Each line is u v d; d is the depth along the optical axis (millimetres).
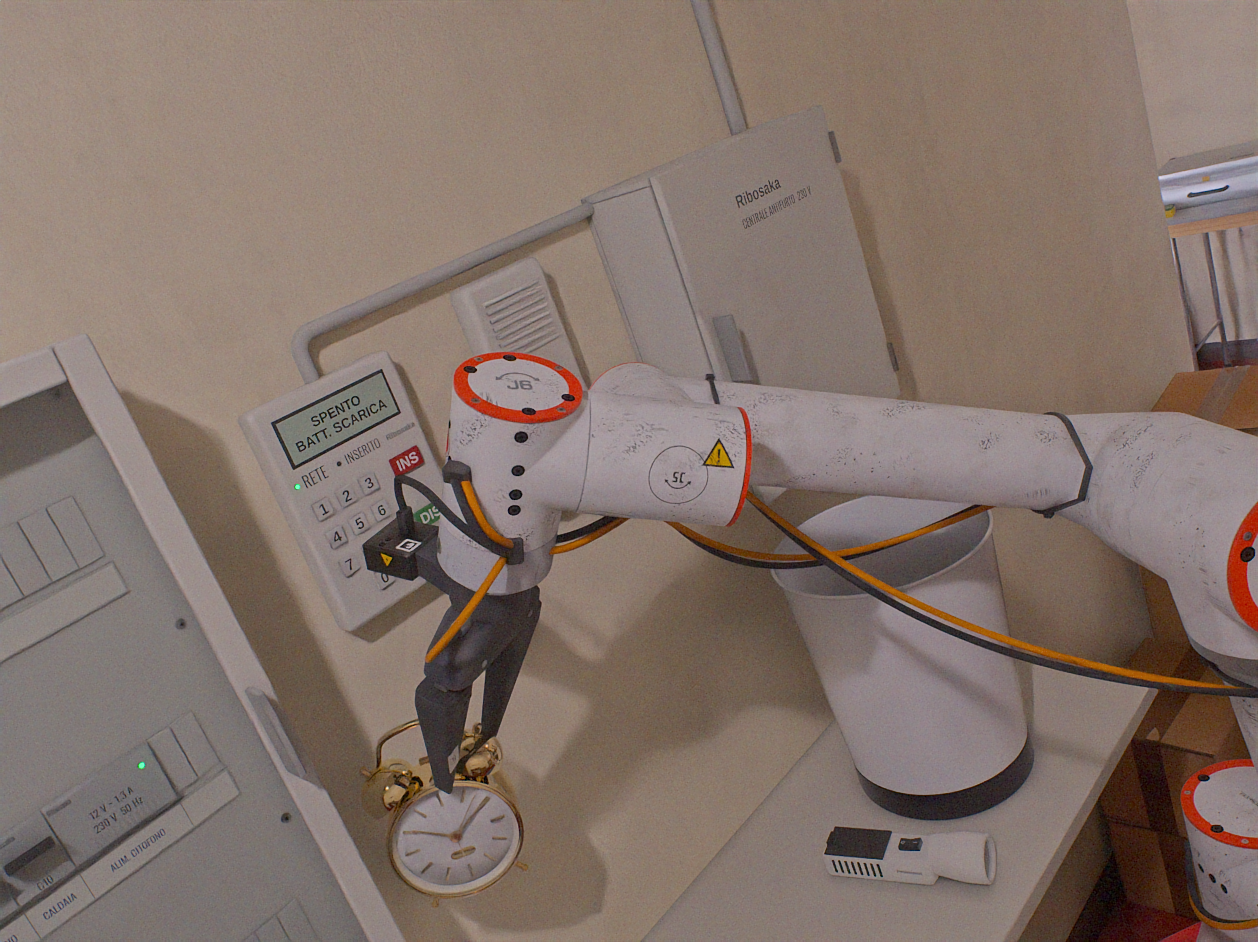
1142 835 1814
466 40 952
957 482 761
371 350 881
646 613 1102
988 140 1638
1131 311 2030
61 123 718
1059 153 1816
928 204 1510
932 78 1523
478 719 951
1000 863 1015
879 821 1128
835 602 1016
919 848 1023
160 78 764
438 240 928
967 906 981
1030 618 1715
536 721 997
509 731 975
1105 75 1959
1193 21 3583
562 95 1031
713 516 639
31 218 704
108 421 631
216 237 791
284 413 799
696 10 1152
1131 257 2034
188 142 777
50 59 713
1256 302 3852
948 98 1554
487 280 931
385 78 894
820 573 1208
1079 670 720
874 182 1413
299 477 807
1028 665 1292
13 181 697
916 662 1017
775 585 1253
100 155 735
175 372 768
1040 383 1752
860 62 1394
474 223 956
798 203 1111
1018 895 972
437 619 922
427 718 697
